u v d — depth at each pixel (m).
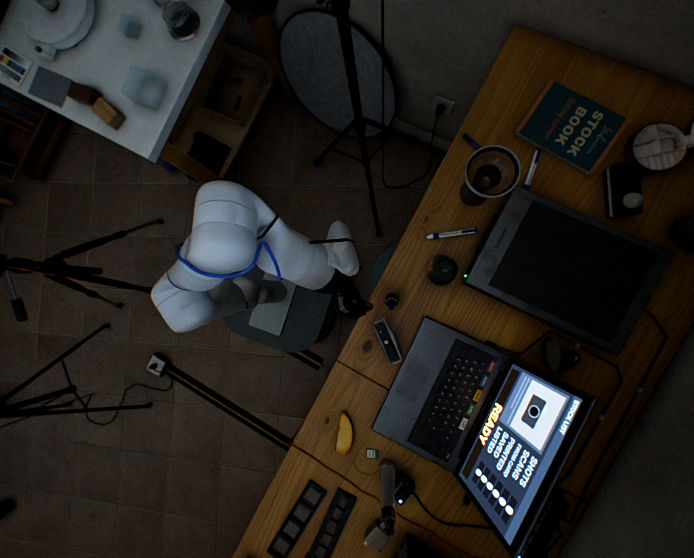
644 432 0.696
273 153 1.648
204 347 1.674
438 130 1.400
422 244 0.803
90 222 1.795
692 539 0.529
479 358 0.759
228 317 1.338
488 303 0.776
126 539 1.709
